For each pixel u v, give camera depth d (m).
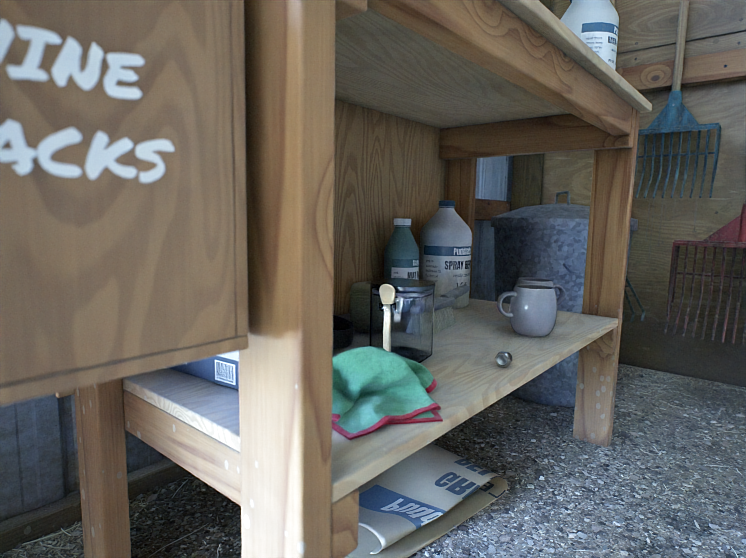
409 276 1.198
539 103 1.104
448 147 1.423
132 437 1.016
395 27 0.675
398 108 1.183
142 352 0.332
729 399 1.616
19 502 0.871
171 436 0.629
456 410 0.611
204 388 0.670
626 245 1.189
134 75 0.310
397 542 0.853
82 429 0.729
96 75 0.293
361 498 0.994
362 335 0.983
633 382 1.766
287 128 0.379
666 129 1.695
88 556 0.761
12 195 0.268
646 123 1.837
